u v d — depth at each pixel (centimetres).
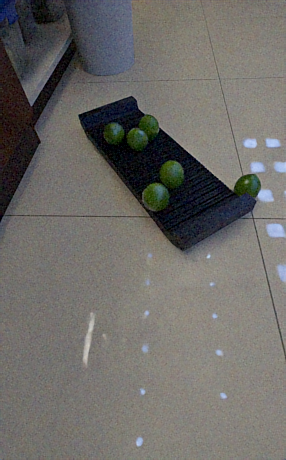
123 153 59.7
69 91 84.5
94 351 37.1
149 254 46.2
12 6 63.8
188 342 37.2
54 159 63.6
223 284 42.1
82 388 34.4
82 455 30.4
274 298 40.3
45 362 36.5
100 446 30.8
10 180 55.4
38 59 77.0
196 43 103.3
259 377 34.1
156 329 38.5
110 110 67.6
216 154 61.6
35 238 49.6
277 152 61.0
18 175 58.4
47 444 31.2
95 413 32.7
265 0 131.5
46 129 71.8
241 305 39.9
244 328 37.9
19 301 42.1
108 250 47.1
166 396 33.4
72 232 50.0
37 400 33.9
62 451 30.7
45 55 78.6
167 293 41.7
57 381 35.0
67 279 44.1
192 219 47.3
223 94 78.3
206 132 67.1
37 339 38.4
